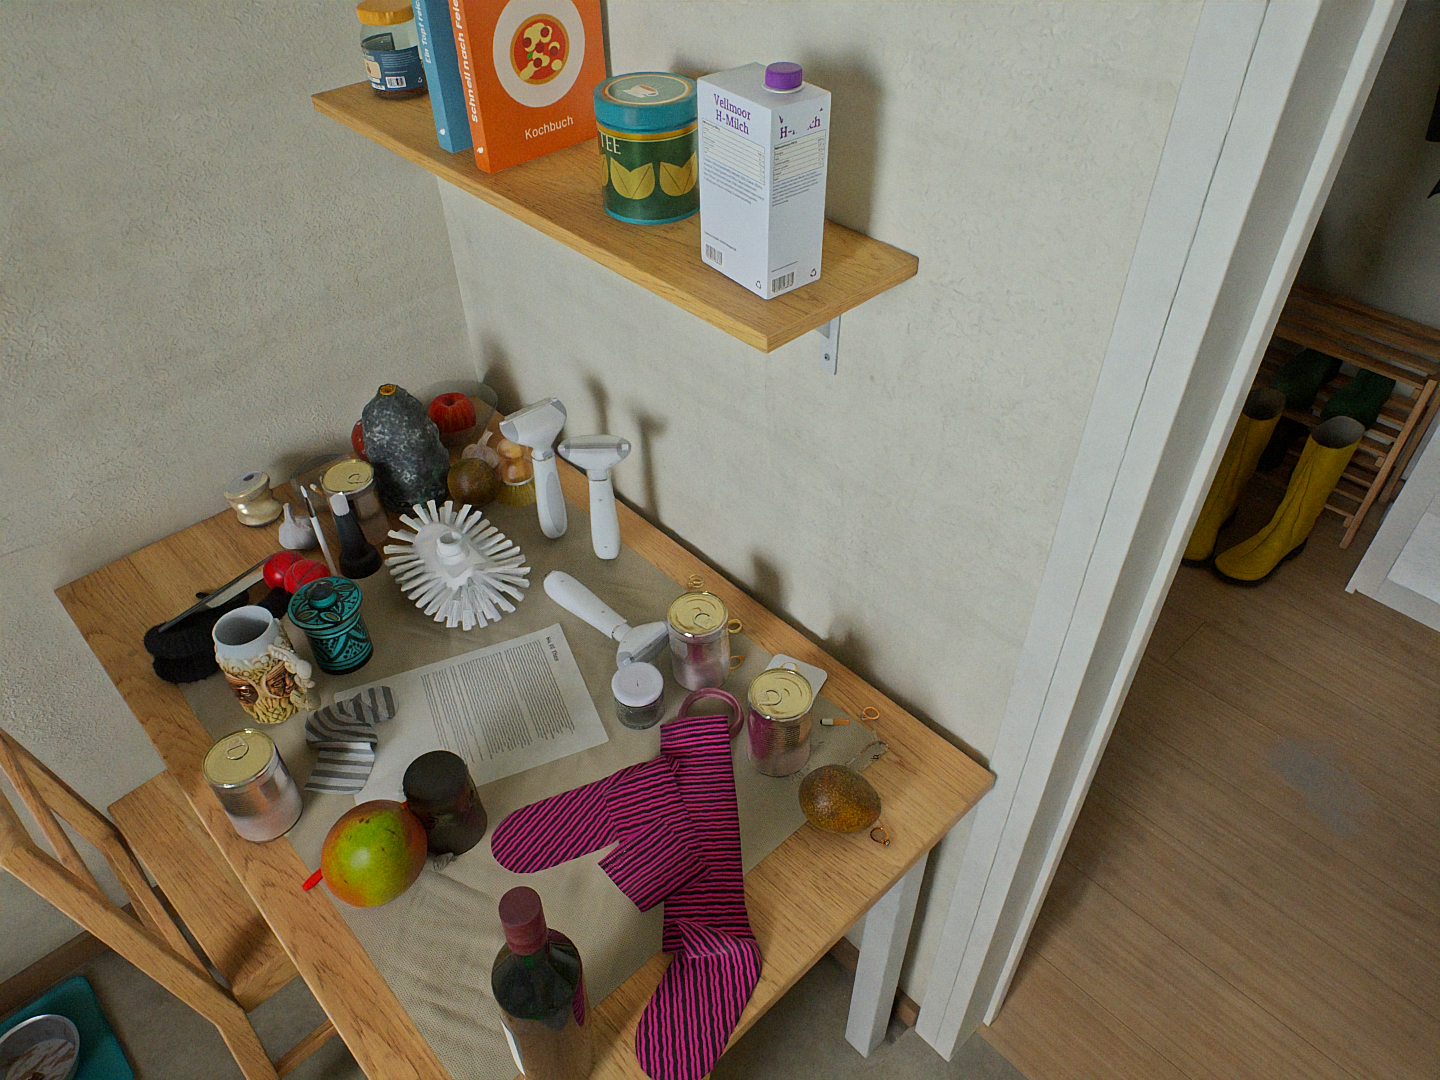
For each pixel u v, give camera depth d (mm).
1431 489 2185
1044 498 964
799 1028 1714
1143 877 1912
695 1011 994
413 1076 954
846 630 1317
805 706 1135
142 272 1330
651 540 1502
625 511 1551
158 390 1420
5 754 1285
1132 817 2007
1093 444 876
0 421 1300
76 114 1196
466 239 1580
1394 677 2262
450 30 1056
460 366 1759
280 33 1305
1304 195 748
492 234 1511
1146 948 1811
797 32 919
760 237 847
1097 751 1196
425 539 1403
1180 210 725
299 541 1468
